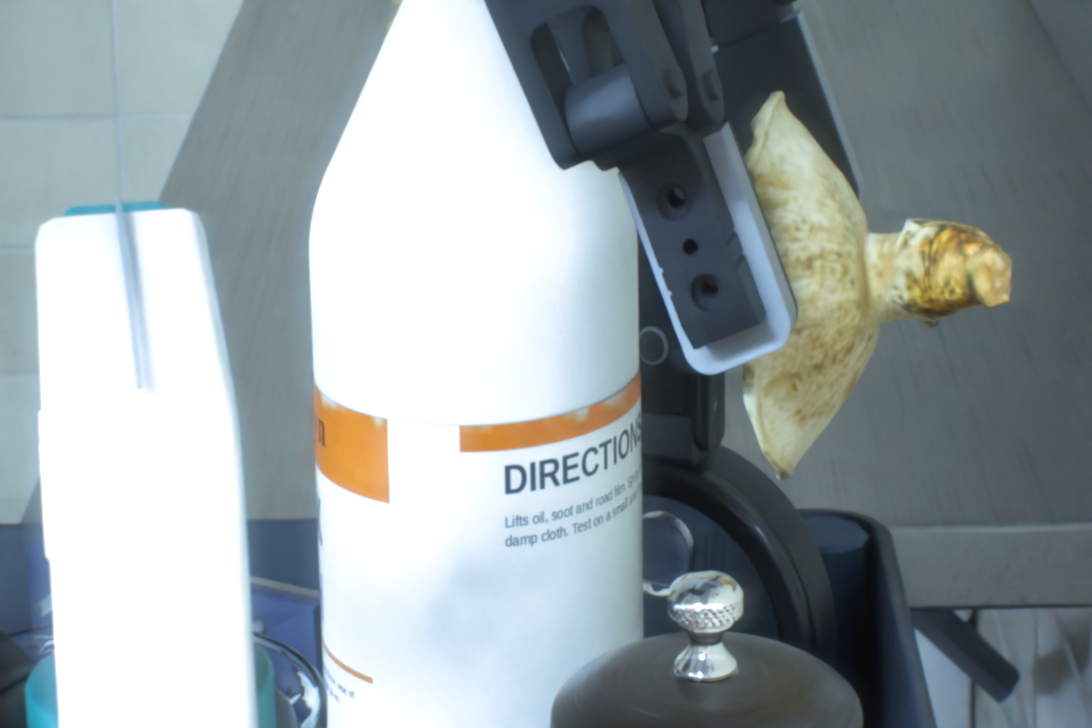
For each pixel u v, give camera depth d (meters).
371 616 0.798
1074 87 1.763
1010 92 1.756
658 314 0.892
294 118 1.743
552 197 0.773
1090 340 1.371
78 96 3.096
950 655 2.098
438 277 0.767
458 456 0.777
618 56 0.879
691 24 0.589
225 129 1.725
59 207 3.124
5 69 3.090
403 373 0.776
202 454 0.389
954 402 1.304
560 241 0.772
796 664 0.592
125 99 3.097
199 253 0.438
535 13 0.565
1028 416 1.287
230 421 0.392
